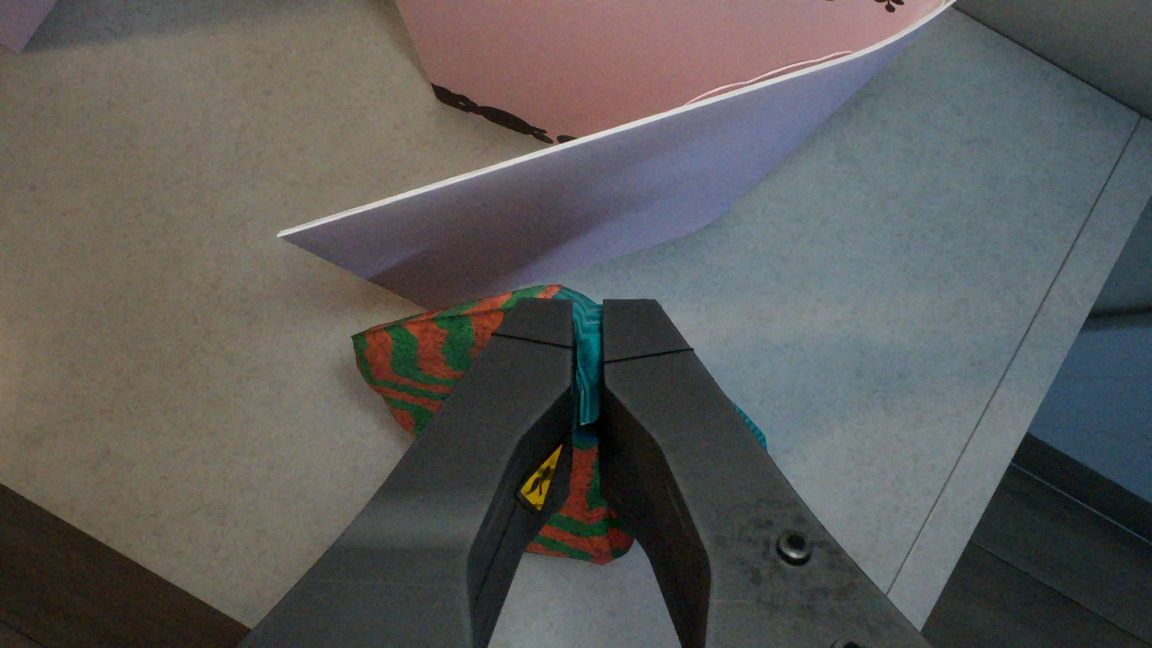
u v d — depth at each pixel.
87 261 0.309
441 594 0.093
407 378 0.210
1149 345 0.495
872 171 0.318
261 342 0.309
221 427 0.306
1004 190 0.319
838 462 0.312
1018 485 1.176
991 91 0.322
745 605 0.092
